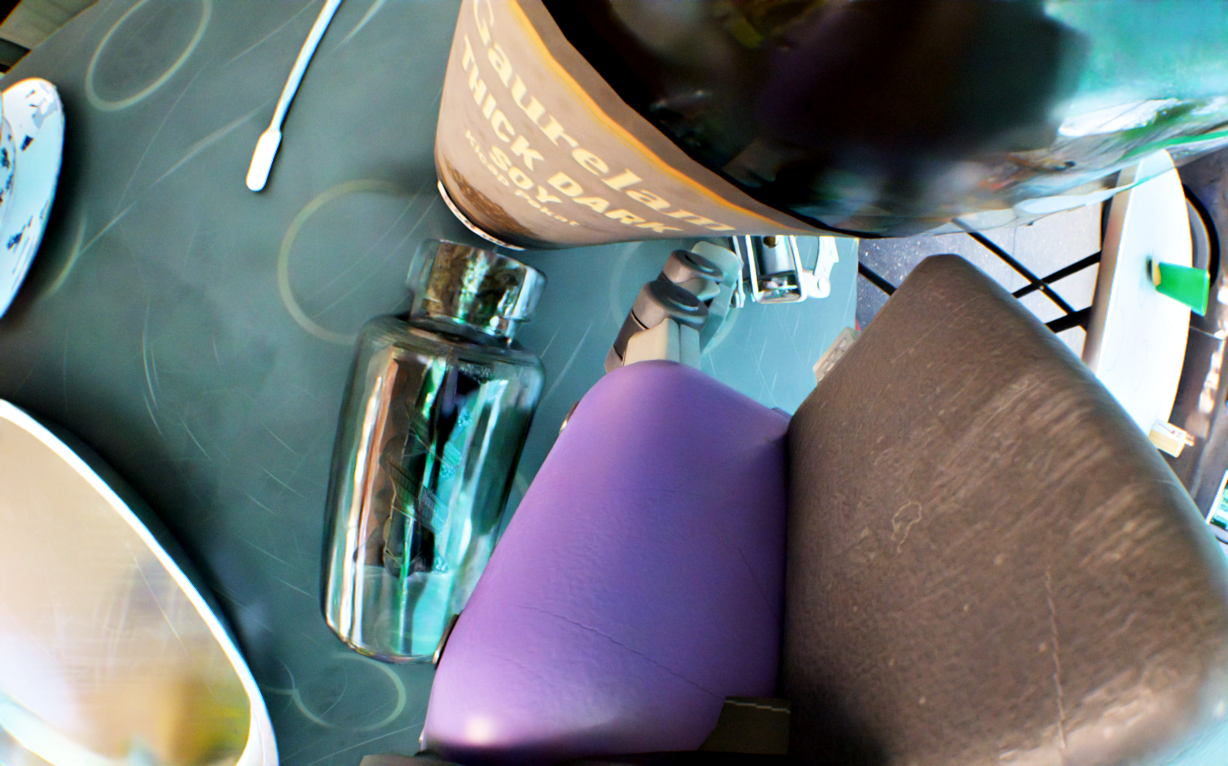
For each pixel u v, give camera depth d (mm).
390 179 131
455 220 148
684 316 79
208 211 104
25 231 52
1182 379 1374
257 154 101
